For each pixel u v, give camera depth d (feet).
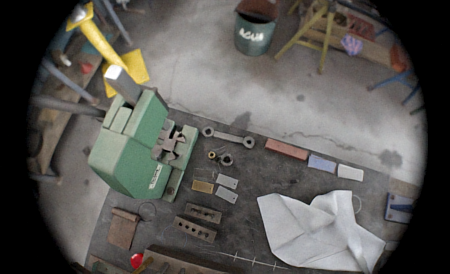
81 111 0.931
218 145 2.054
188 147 1.896
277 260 1.724
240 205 1.876
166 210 1.859
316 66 5.782
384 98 5.490
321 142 5.061
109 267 1.651
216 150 2.038
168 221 1.829
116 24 5.076
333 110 5.340
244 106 5.362
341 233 1.740
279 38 6.098
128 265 1.695
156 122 1.227
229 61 5.805
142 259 1.674
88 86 5.581
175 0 6.679
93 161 0.950
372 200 1.876
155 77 5.641
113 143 0.977
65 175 4.764
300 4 6.369
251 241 1.778
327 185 1.930
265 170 1.977
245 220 1.835
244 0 4.932
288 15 6.419
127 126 1.005
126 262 1.703
